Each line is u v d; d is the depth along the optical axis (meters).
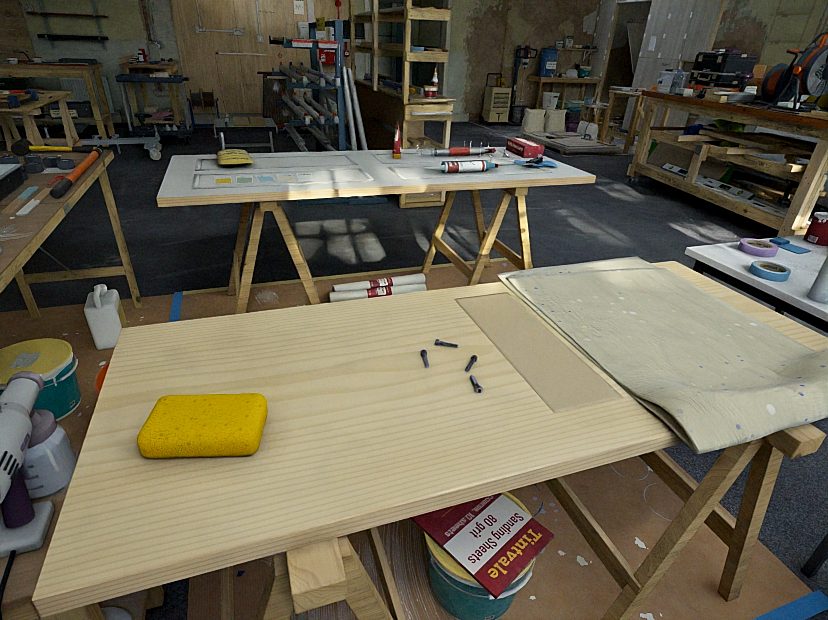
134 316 2.514
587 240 3.787
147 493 0.660
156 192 4.439
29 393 0.854
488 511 1.266
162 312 2.561
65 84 6.960
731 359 0.998
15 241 1.286
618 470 1.726
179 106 7.598
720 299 1.254
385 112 4.376
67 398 1.836
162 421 0.711
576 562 1.411
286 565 0.661
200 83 7.528
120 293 2.727
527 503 1.586
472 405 0.847
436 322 1.093
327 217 4.018
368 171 2.293
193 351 0.956
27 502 0.805
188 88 7.507
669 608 1.305
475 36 8.554
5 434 0.739
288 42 3.676
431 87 3.907
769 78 4.010
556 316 1.130
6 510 0.786
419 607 1.281
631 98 8.591
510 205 4.530
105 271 2.447
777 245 1.653
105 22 6.826
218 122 4.944
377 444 0.757
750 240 1.627
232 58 7.509
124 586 0.567
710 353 1.014
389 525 1.494
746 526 1.125
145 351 0.949
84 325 2.420
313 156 2.530
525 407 0.848
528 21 8.731
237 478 0.688
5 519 0.791
